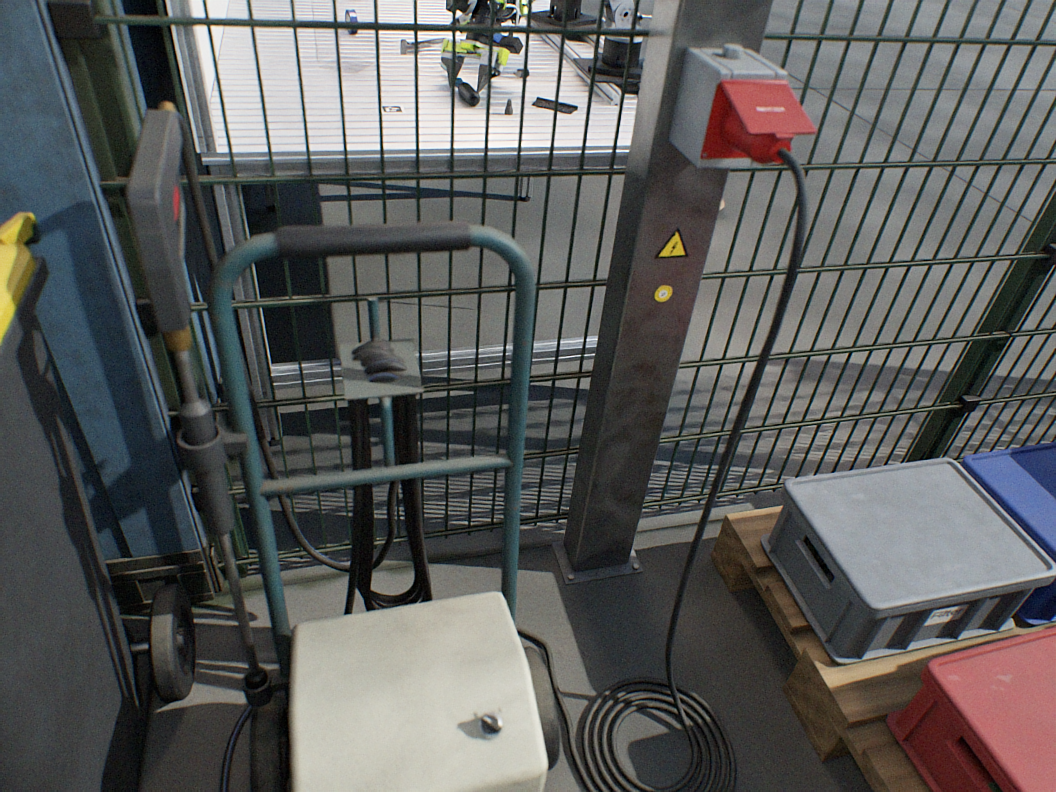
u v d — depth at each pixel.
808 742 1.368
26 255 0.824
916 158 3.876
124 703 1.166
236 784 1.232
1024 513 1.427
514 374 0.937
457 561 1.622
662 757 1.325
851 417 1.689
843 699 1.284
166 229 0.717
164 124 0.785
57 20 0.849
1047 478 1.512
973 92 4.980
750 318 2.507
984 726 1.077
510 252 0.836
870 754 1.211
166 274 0.734
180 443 0.845
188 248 1.576
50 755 0.840
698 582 1.631
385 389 0.950
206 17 0.892
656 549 1.694
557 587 1.591
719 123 0.918
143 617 1.455
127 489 1.278
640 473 1.461
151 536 1.359
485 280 2.559
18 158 0.915
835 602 1.325
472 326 2.334
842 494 1.427
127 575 1.392
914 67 5.380
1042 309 2.722
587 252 2.777
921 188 1.328
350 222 1.099
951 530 1.376
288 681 1.112
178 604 1.300
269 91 1.654
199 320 1.621
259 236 0.765
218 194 1.430
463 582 1.581
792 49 5.502
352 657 0.963
